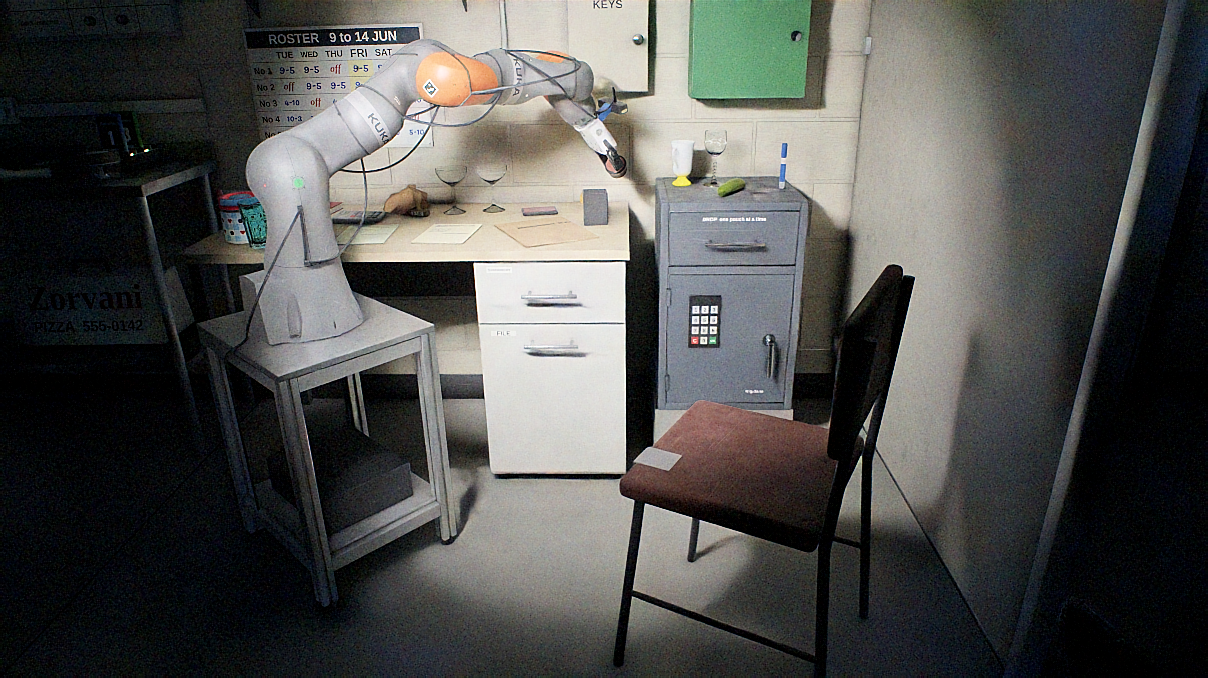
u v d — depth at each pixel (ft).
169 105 8.076
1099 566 6.282
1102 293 3.870
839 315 8.811
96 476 7.839
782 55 7.317
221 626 5.823
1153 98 3.462
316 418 8.971
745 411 5.651
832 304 8.793
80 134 8.307
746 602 6.000
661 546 6.670
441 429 6.325
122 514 7.207
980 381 5.282
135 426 8.843
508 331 6.957
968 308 5.467
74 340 8.123
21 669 5.412
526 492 7.481
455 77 5.668
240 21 7.802
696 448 5.171
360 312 6.080
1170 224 8.320
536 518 7.082
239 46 7.898
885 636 5.628
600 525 6.967
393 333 5.839
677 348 7.637
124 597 6.129
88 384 9.480
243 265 8.829
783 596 6.054
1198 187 8.122
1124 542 6.564
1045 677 5.223
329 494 6.037
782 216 7.094
